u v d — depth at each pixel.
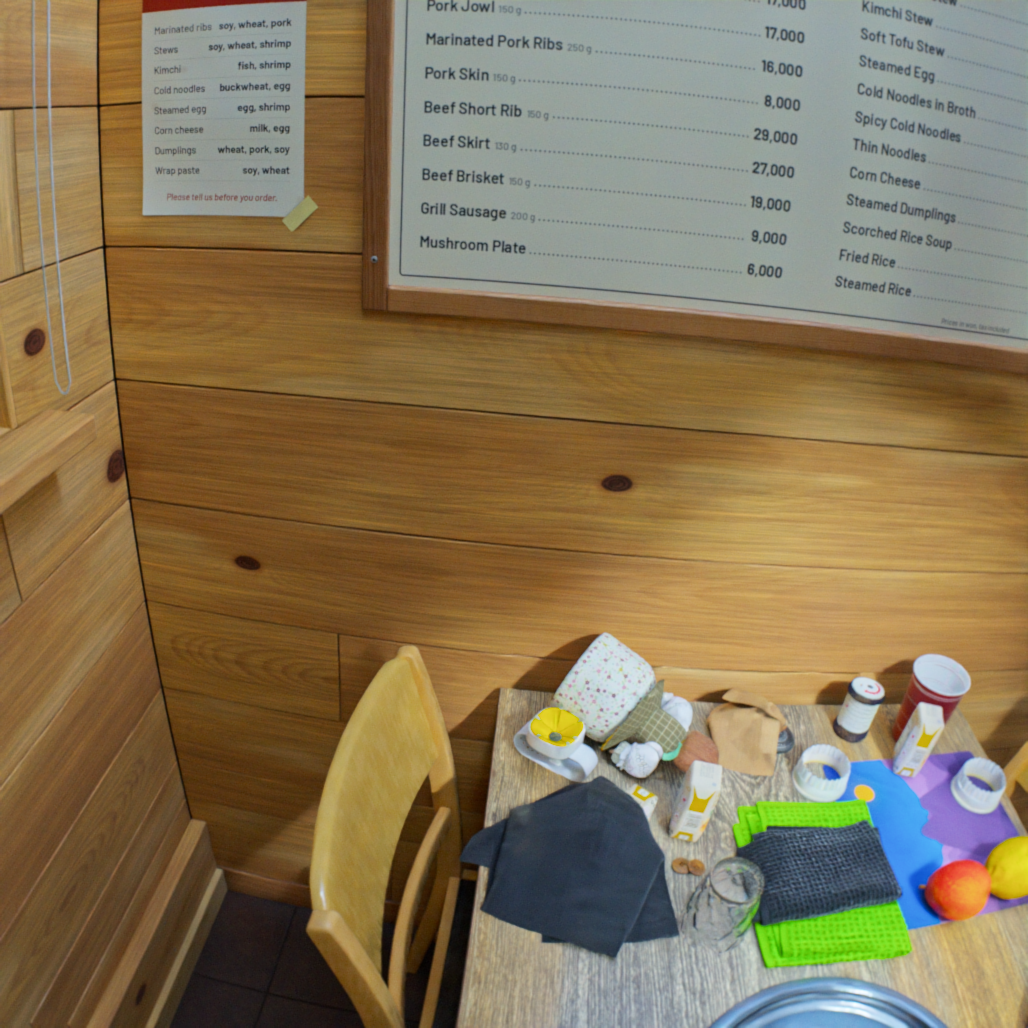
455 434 0.922
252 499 1.005
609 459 0.898
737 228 0.766
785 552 0.899
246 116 0.829
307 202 0.852
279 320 0.911
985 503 0.824
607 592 0.961
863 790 0.788
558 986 0.590
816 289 0.771
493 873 0.726
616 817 0.739
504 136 0.779
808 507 0.873
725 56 0.707
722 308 0.799
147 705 1.115
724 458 0.872
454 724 1.084
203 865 1.266
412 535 0.984
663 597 0.950
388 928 1.299
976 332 0.745
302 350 0.919
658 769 0.868
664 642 0.974
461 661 1.039
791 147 0.725
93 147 0.860
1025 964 0.494
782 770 0.844
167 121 0.846
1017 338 0.735
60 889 0.831
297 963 1.209
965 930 0.561
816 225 0.748
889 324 0.766
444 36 0.753
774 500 0.878
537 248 0.815
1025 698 0.910
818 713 0.938
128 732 1.050
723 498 0.889
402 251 0.842
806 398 0.828
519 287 0.833
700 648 0.968
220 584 1.066
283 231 0.872
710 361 0.836
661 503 0.906
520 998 0.580
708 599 0.940
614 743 0.874
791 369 0.820
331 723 1.127
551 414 0.892
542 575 0.968
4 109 0.695
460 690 1.059
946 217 0.711
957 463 0.815
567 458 0.907
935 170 0.697
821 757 0.843
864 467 0.842
